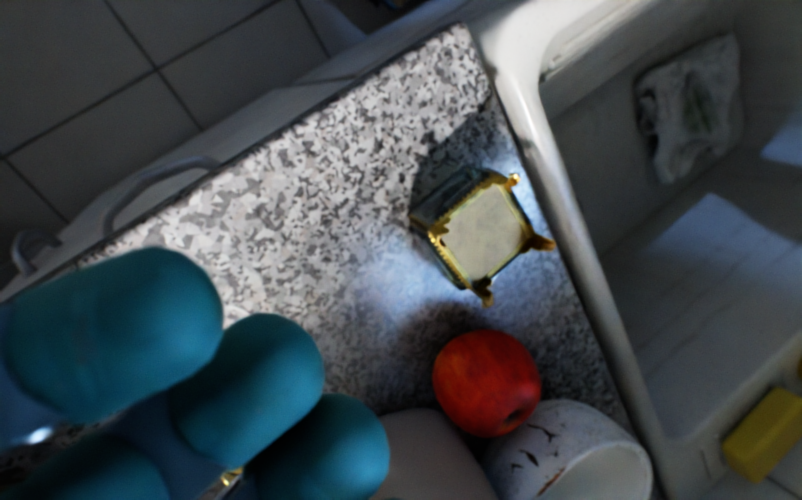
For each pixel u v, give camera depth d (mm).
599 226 765
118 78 934
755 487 519
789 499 497
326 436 70
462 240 264
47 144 918
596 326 399
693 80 735
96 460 54
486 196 262
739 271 628
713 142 787
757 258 631
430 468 266
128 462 55
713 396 514
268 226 256
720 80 758
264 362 62
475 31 309
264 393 62
